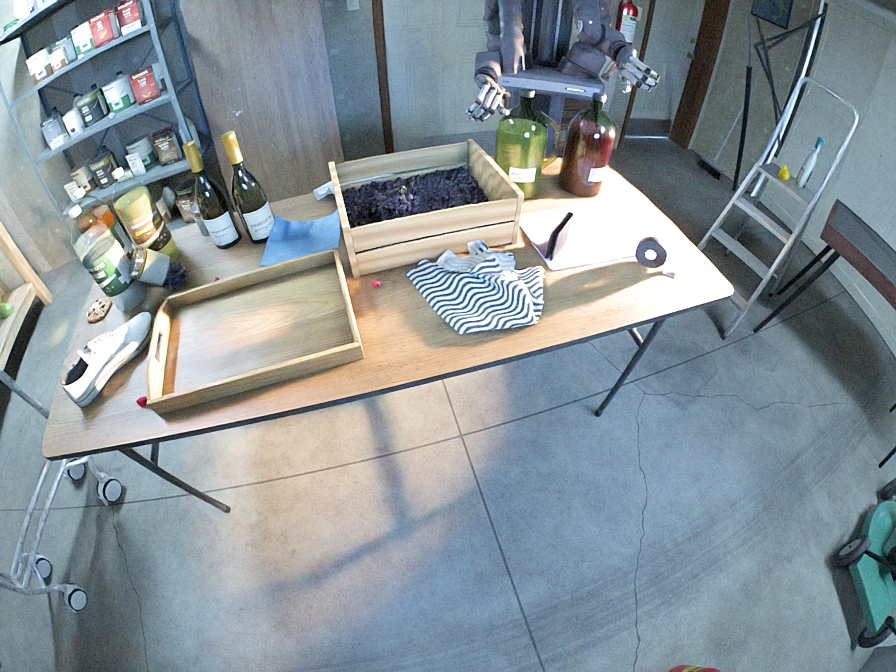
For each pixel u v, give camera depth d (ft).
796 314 5.883
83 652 2.374
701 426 4.580
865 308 5.848
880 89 3.578
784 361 5.193
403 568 3.657
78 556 3.232
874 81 3.615
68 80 4.307
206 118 6.397
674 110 9.950
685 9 7.156
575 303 2.726
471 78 7.476
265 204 3.007
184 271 2.865
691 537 3.669
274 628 3.156
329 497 4.140
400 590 3.506
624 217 3.446
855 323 5.736
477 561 3.701
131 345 2.359
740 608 2.998
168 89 4.731
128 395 2.222
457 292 2.751
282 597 3.385
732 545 3.520
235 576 3.476
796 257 7.069
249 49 5.244
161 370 2.286
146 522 3.733
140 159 5.704
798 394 4.769
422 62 6.944
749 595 3.073
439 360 2.426
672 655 2.823
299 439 4.591
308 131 6.589
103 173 5.546
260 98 5.895
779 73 6.225
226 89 5.568
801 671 2.150
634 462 4.336
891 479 3.458
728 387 4.942
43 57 3.227
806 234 7.289
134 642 2.714
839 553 2.945
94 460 4.165
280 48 5.418
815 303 6.093
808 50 4.998
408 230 2.707
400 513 4.043
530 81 3.990
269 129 6.325
